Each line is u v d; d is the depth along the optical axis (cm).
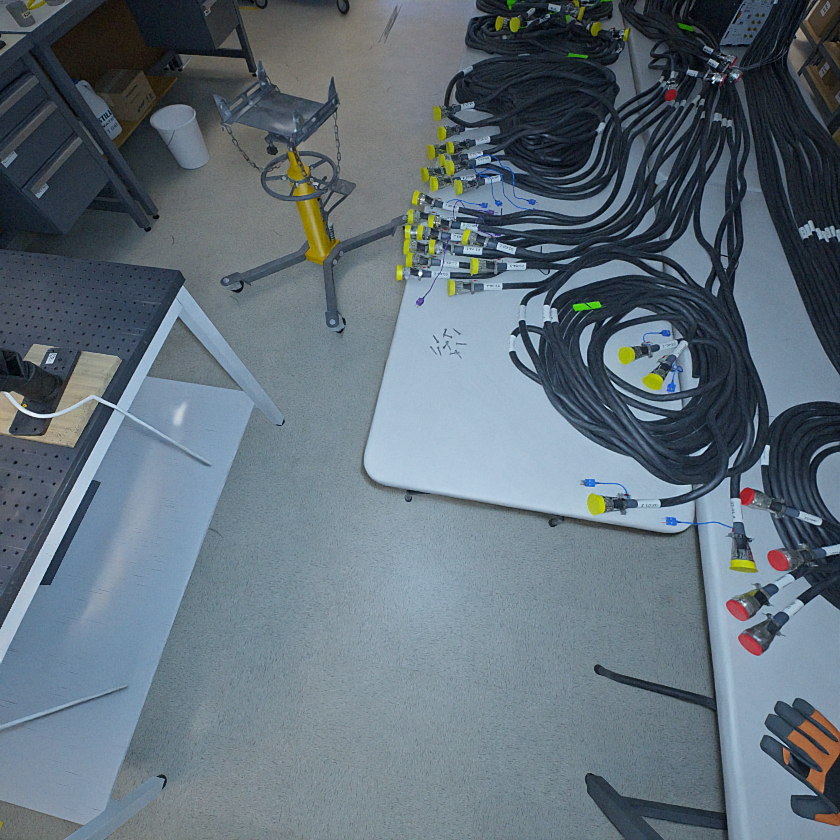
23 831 111.5
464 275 105.7
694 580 144.0
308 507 154.6
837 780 60.0
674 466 82.7
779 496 80.3
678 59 159.8
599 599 141.2
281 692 128.4
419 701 127.7
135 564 123.2
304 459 163.0
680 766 120.3
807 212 120.6
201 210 227.6
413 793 117.5
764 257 113.7
